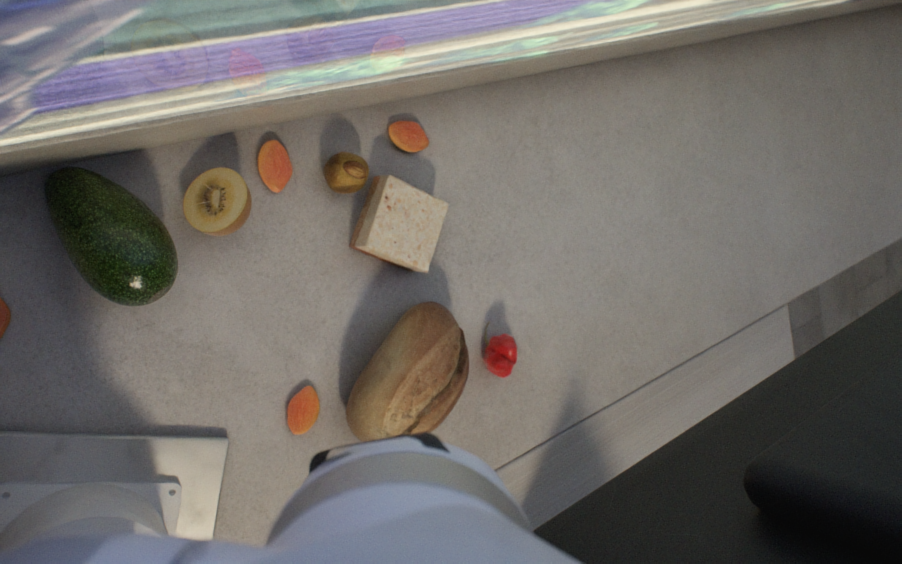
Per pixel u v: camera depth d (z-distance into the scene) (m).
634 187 0.804
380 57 0.381
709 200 0.883
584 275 0.767
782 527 0.255
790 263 0.995
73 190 0.445
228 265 0.549
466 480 0.156
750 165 0.927
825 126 1.025
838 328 2.833
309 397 0.585
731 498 0.281
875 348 0.386
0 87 0.241
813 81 1.000
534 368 0.735
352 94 0.490
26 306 0.474
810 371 0.378
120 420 0.511
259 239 0.561
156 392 0.524
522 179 0.710
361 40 0.319
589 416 0.790
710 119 0.874
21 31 0.187
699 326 0.887
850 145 1.068
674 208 0.846
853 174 1.079
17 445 0.467
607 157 0.776
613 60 0.773
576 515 0.296
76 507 0.444
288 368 0.582
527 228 0.718
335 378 0.606
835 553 0.235
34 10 0.173
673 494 0.294
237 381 0.558
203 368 0.543
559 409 0.759
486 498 0.152
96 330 0.499
